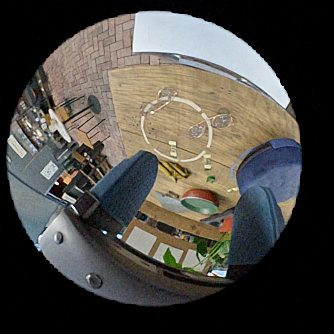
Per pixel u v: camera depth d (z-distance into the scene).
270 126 0.094
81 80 1.061
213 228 0.651
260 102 0.084
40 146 2.352
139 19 0.105
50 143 2.797
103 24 0.329
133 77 0.159
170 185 0.421
